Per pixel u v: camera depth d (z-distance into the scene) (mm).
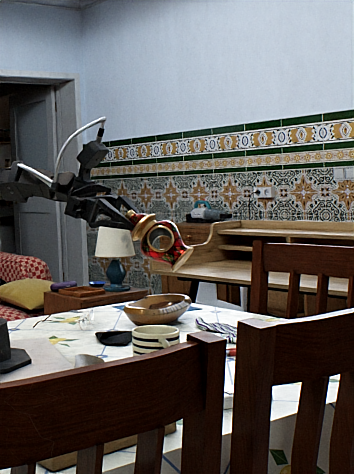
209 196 4912
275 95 4417
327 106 4113
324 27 4112
